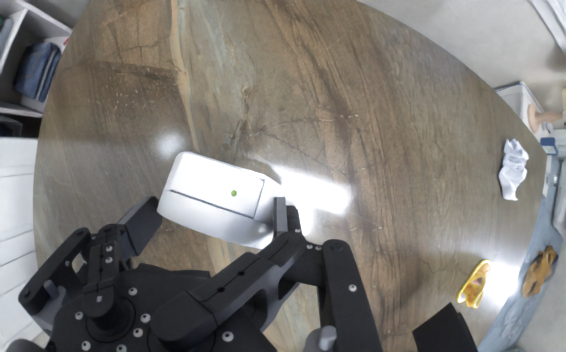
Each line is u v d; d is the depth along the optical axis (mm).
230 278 65
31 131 707
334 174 323
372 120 317
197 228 106
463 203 338
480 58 573
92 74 289
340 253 82
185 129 309
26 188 371
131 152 308
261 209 122
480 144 328
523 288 597
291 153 318
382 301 351
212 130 310
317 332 58
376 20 298
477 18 404
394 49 305
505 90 589
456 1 400
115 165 309
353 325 53
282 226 102
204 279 71
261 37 298
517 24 287
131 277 67
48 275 55
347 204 328
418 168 327
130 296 59
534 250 603
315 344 54
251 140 314
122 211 317
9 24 203
